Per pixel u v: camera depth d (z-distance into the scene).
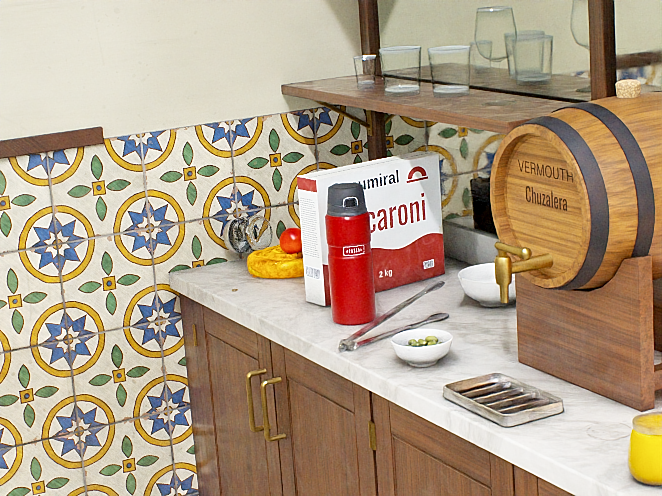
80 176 2.936
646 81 2.391
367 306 2.579
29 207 2.897
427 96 2.760
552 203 2.087
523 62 2.687
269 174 3.136
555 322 2.204
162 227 3.040
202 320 2.979
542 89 2.649
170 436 3.130
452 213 2.995
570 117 2.064
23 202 2.889
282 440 2.720
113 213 2.983
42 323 2.951
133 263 3.022
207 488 3.126
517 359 2.328
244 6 3.043
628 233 2.016
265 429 2.680
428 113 2.600
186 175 3.045
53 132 2.894
